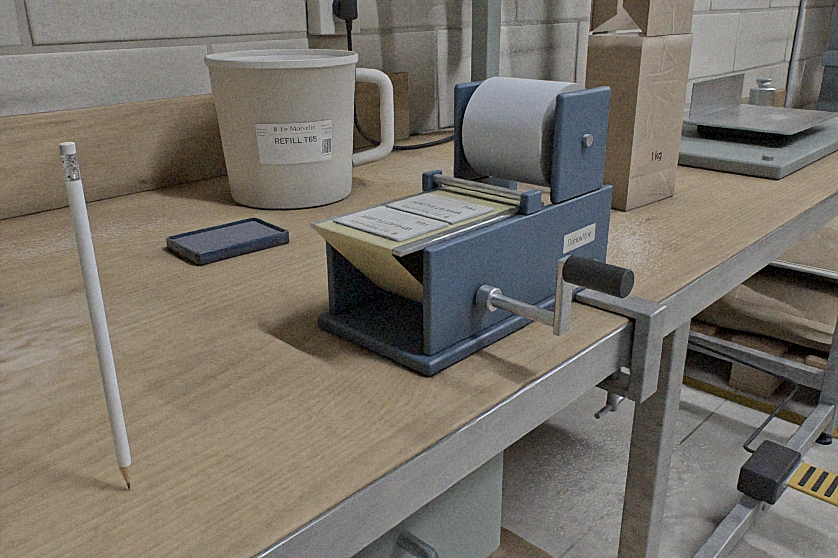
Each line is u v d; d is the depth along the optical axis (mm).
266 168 892
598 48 868
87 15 929
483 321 553
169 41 1018
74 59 930
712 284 717
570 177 593
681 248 767
